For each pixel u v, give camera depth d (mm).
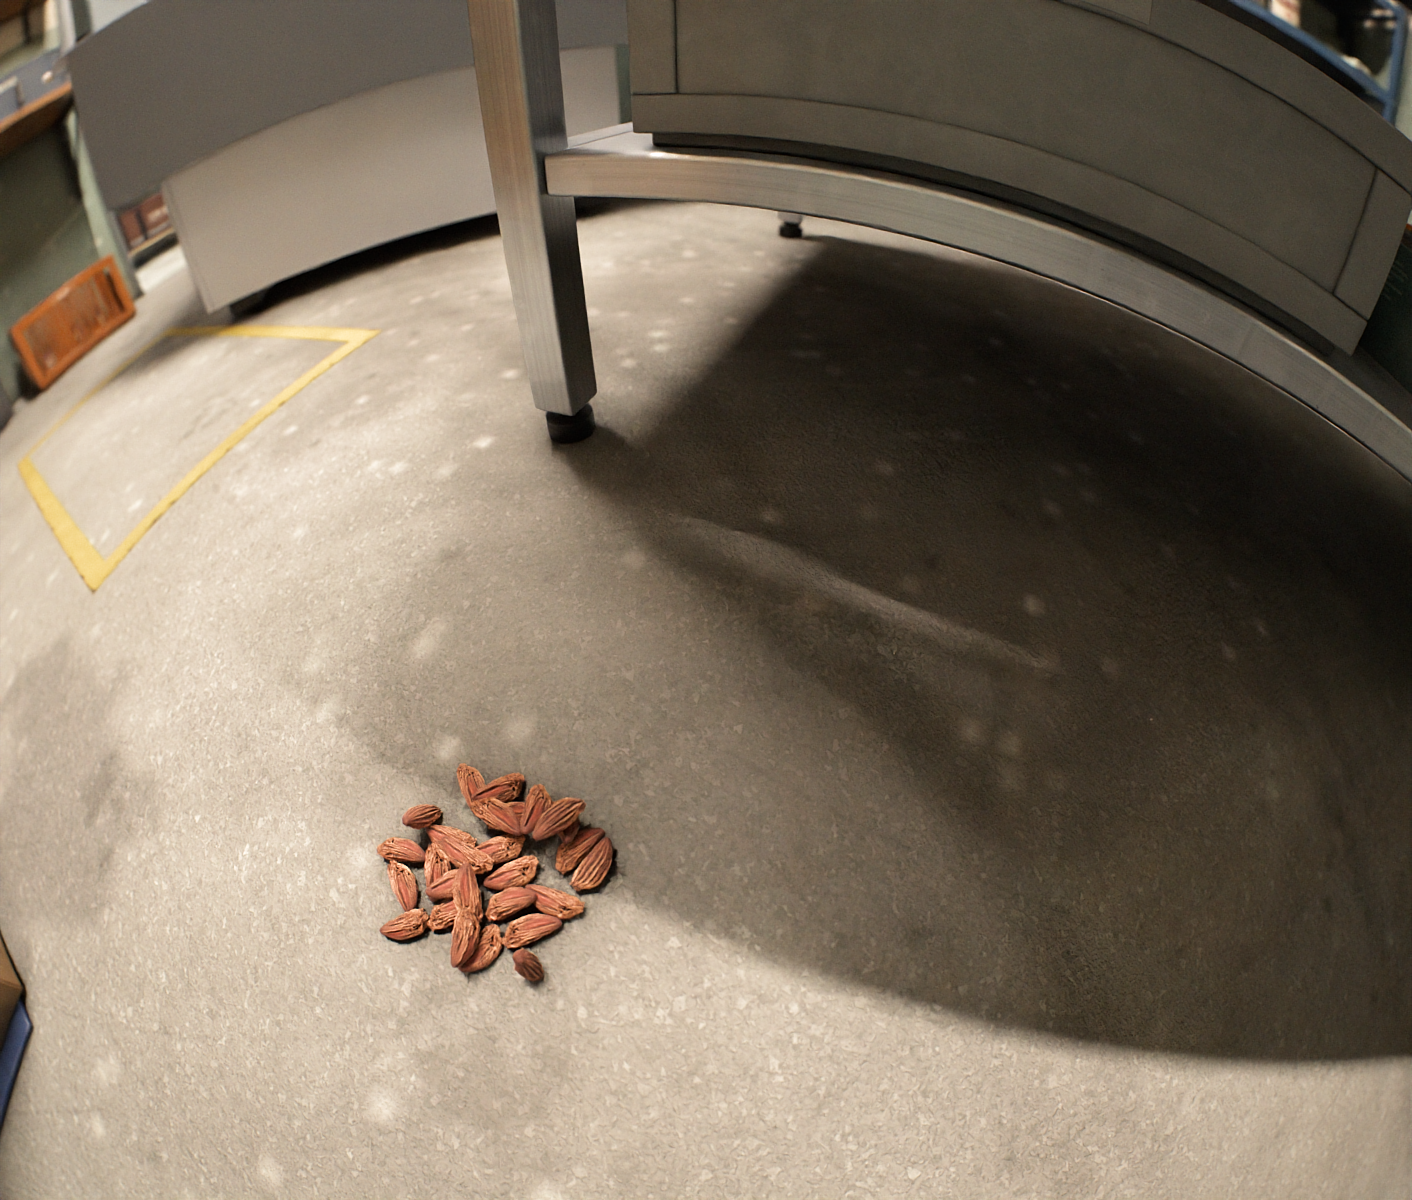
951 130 205
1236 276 175
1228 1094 152
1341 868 214
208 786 288
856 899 260
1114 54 132
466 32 566
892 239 857
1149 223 186
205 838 267
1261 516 437
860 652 349
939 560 393
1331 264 132
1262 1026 170
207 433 553
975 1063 202
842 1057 212
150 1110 149
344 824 282
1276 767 273
